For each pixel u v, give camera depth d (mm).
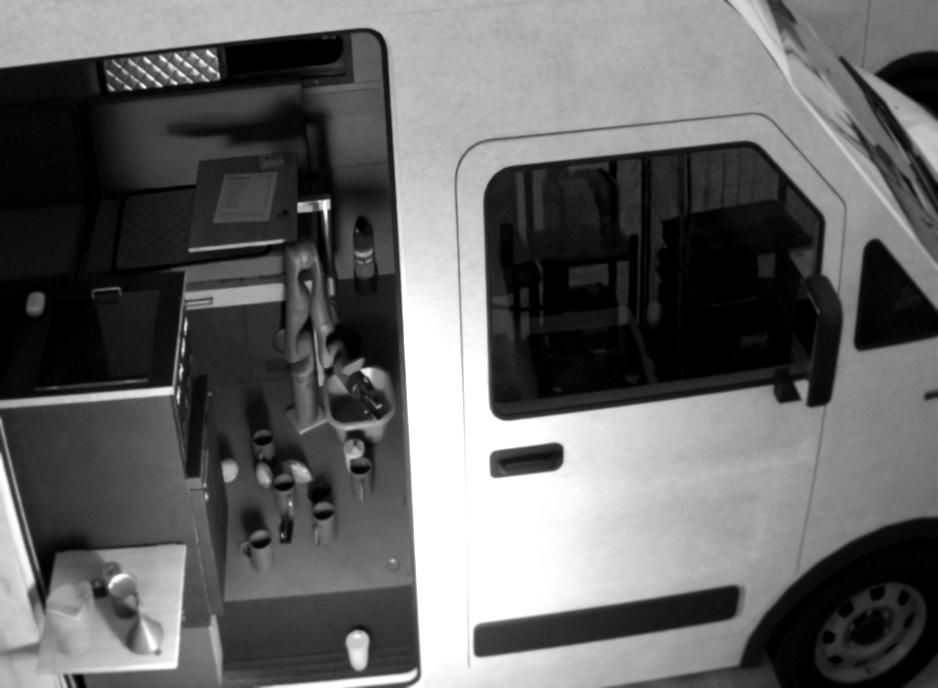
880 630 3945
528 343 4050
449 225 3161
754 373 3422
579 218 4609
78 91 4955
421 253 3185
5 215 5000
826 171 3156
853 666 4070
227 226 4444
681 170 4463
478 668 3828
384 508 4305
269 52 5744
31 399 3454
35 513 3638
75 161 5000
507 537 3558
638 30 3017
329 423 4680
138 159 5008
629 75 3052
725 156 4408
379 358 4963
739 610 3790
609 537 3593
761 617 3821
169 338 3629
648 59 3041
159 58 4895
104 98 4927
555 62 3035
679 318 4471
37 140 4951
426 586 3638
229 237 4387
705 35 3027
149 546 3711
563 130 3091
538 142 3091
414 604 3725
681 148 3111
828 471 3536
